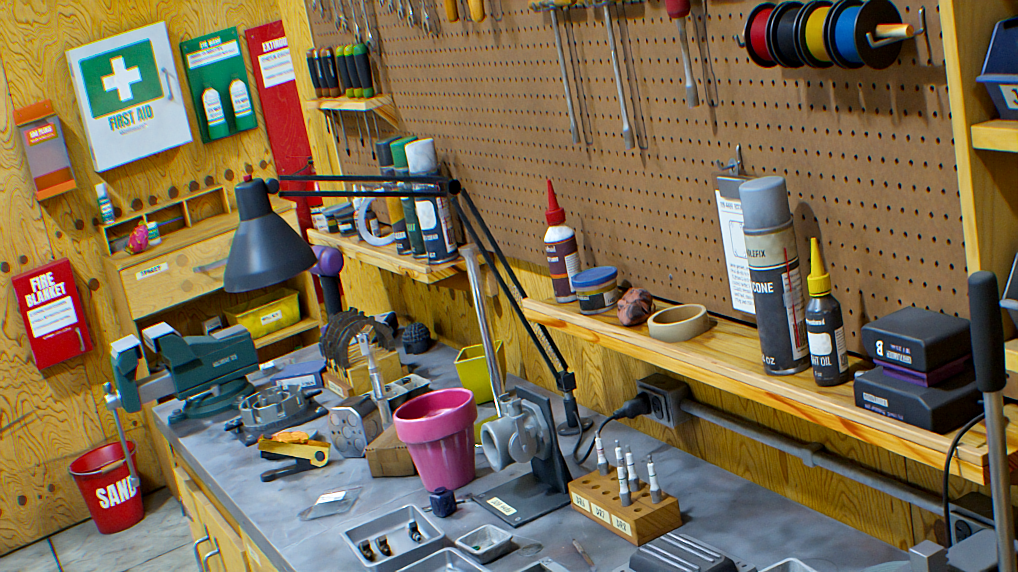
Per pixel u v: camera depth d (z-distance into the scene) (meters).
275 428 2.852
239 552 2.665
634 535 2.005
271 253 2.076
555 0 2.080
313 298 5.577
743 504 2.065
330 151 3.512
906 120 1.524
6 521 5.446
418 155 2.671
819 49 1.505
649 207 2.097
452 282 2.792
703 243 1.993
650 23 1.923
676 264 2.081
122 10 5.250
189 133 5.380
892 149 1.561
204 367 3.066
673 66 1.908
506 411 2.204
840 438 1.893
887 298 1.668
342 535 2.193
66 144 5.253
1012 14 1.187
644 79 1.989
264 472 2.610
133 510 5.445
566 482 2.216
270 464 2.681
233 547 2.717
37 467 5.471
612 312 2.179
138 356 2.963
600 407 2.548
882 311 1.678
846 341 1.764
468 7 2.435
